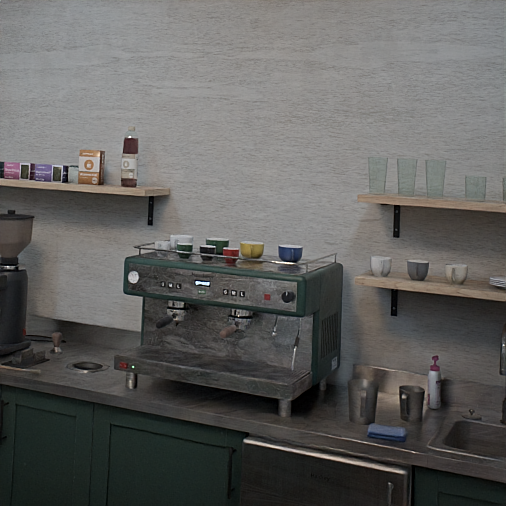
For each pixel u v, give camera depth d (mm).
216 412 3138
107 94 4158
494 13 3428
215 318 3448
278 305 3171
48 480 3437
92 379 3496
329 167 3670
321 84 3710
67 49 4272
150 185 4026
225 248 3405
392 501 2804
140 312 4002
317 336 3278
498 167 3383
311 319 3282
